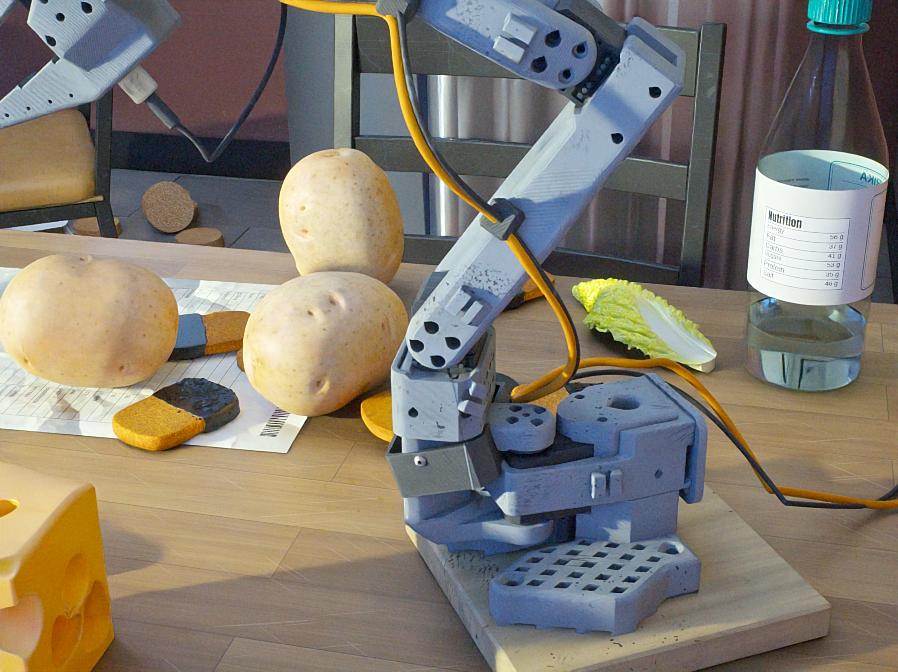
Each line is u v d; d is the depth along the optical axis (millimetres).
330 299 717
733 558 587
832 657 553
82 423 737
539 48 456
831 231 712
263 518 652
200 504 663
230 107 3342
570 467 546
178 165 3440
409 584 602
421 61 1353
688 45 1255
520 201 482
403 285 903
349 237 830
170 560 621
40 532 504
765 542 598
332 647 563
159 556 624
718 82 1251
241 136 3367
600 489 548
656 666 536
